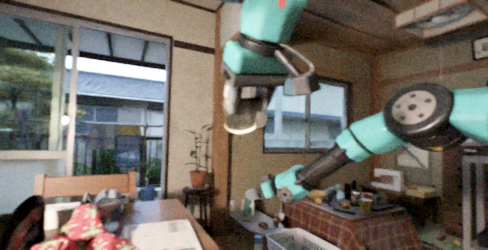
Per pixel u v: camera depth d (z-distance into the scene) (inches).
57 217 28.18
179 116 87.83
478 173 81.96
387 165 133.74
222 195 89.88
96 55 138.37
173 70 87.19
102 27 77.85
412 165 121.97
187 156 88.89
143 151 138.77
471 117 13.31
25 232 22.26
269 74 13.36
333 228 72.12
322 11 93.99
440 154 111.67
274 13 10.64
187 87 89.49
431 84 15.69
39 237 24.36
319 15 97.07
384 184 123.88
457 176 94.09
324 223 75.39
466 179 75.23
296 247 72.76
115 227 28.97
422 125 15.20
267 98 14.83
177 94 87.68
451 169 95.43
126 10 80.30
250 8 10.83
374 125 18.53
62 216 28.43
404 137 16.60
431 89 15.55
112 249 22.12
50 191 37.09
